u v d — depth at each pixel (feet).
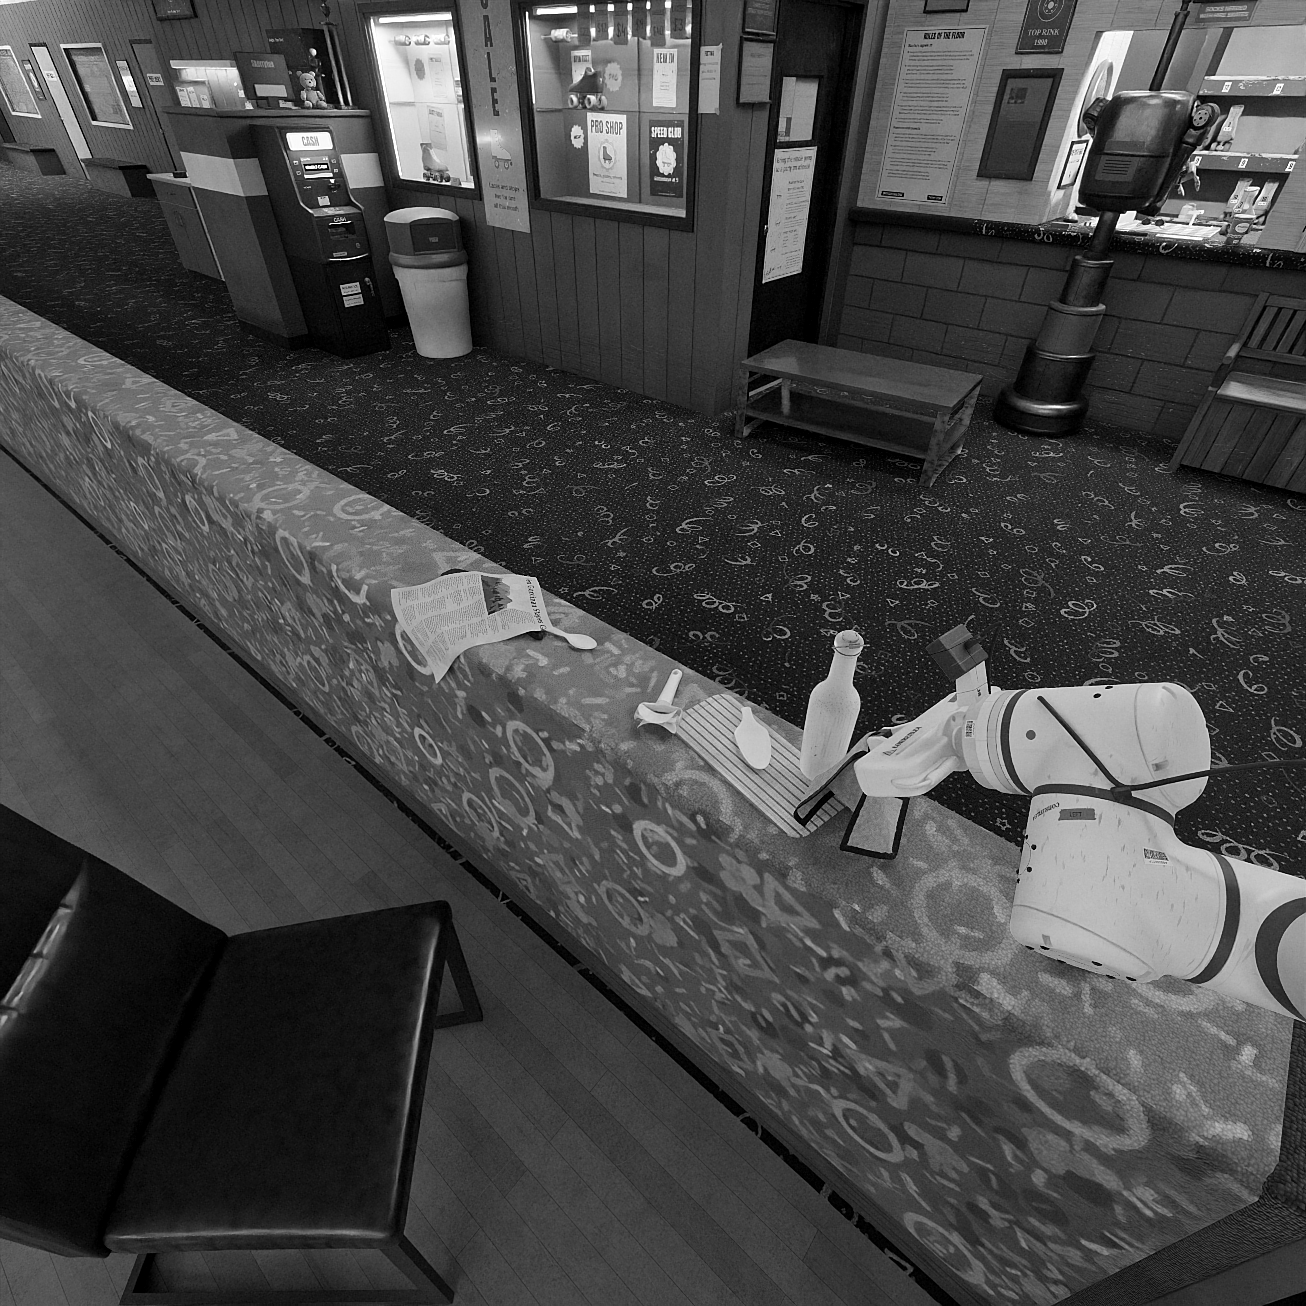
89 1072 3.081
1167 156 11.279
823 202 15.042
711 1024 4.085
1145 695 1.807
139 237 30.151
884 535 10.861
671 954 3.977
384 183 17.982
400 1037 3.534
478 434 13.782
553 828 4.225
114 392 6.927
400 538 4.791
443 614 4.095
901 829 2.945
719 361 14.042
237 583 6.313
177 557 7.411
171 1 20.107
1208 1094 2.189
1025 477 12.591
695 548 10.467
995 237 14.438
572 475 12.385
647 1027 5.104
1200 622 9.170
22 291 22.232
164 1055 3.447
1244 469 12.199
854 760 2.848
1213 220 16.404
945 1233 3.429
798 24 12.290
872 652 8.575
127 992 3.340
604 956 4.726
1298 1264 2.113
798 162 13.873
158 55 22.057
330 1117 3.259
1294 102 15.234
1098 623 9.119
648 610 9.198
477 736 4.312
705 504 11.590
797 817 2.962
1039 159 13.241
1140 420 14.326
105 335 18.635
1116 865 1.699
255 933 4.001
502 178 15.353
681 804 3.121
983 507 11.649
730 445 13.545
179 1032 3.570
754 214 13.060
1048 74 12.558
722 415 14.796
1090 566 10.227
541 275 15.983
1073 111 12.732
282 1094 3.328
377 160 17.591
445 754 4.863
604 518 11.159
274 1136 3.201
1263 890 1.641
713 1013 3.990
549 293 16.088
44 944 3.099
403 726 5.175
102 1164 3.049
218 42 19.689
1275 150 15.729
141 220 33.740
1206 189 16.711
